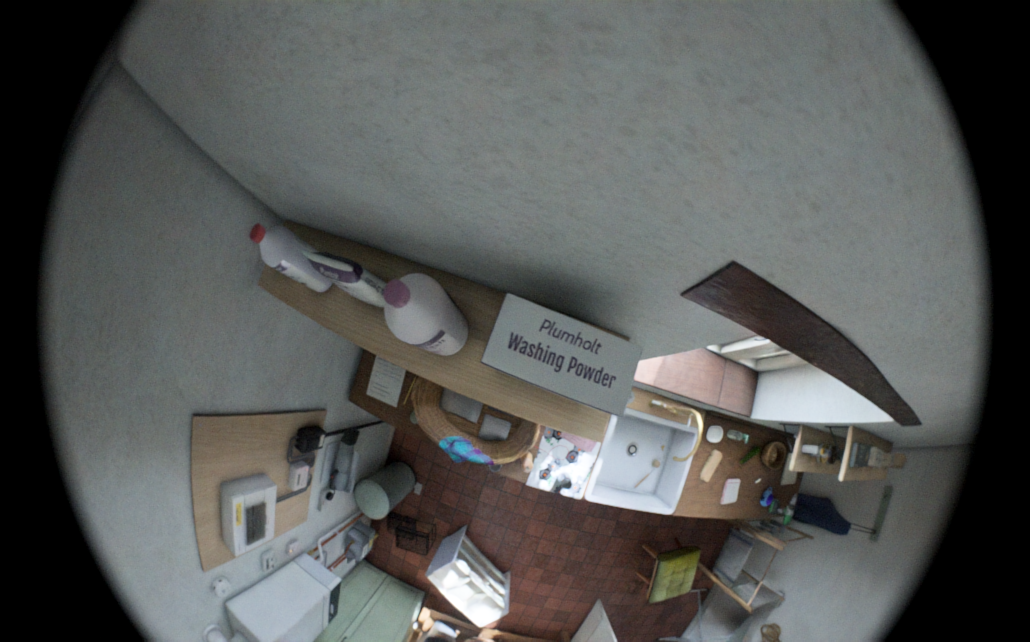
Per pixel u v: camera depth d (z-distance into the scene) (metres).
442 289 0.392
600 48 0.100
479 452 1.133
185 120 0.177
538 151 0.194
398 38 0.117
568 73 0.122
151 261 0.232
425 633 1.550
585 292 0.430
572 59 0.113
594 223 0.256
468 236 0.390
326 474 1.213
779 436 1.222
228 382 0.561
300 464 0.948
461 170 0.248
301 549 0.953
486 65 0.132
